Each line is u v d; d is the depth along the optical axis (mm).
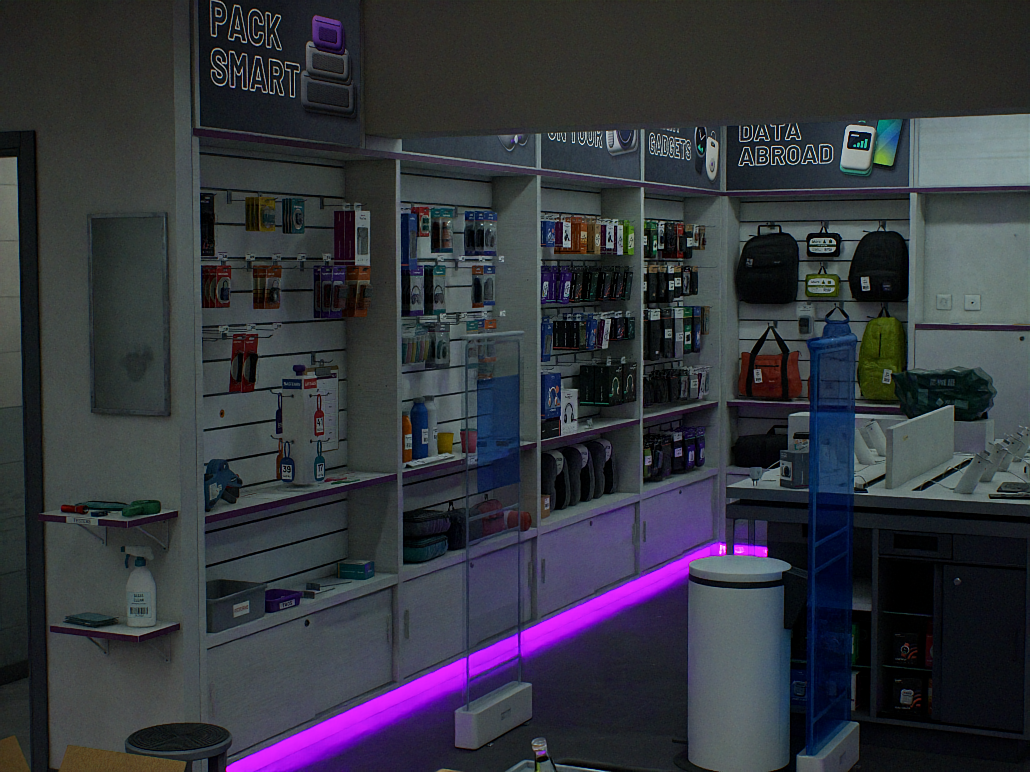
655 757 5743
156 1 5010
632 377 8430
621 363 8353
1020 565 5566
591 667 7035
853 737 5607
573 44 5620
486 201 7365
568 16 5622
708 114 5428
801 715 5984
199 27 5114
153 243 5058
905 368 9306
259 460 5846
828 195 9445
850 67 5215
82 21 5137
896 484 5977
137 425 5145
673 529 9014
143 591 5044
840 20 5219
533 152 7287
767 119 5400
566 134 7596
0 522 6719
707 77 5422
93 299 5173
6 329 6718
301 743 5850
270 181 5856
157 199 5056
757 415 9774
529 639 7526
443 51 5838
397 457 6277
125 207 5111
